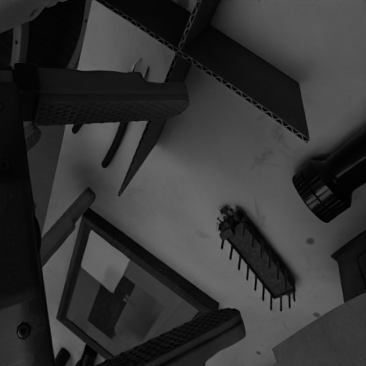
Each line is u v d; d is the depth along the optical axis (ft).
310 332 0.606
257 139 0.989
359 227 0.955
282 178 1.004
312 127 0.895
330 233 1.005
